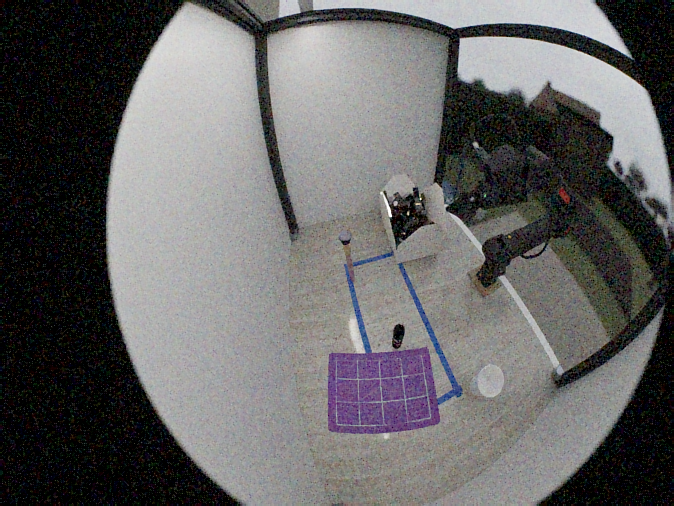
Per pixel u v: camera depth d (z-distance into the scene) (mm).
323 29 303
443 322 419
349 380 310
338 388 293
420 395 290
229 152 212
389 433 230
